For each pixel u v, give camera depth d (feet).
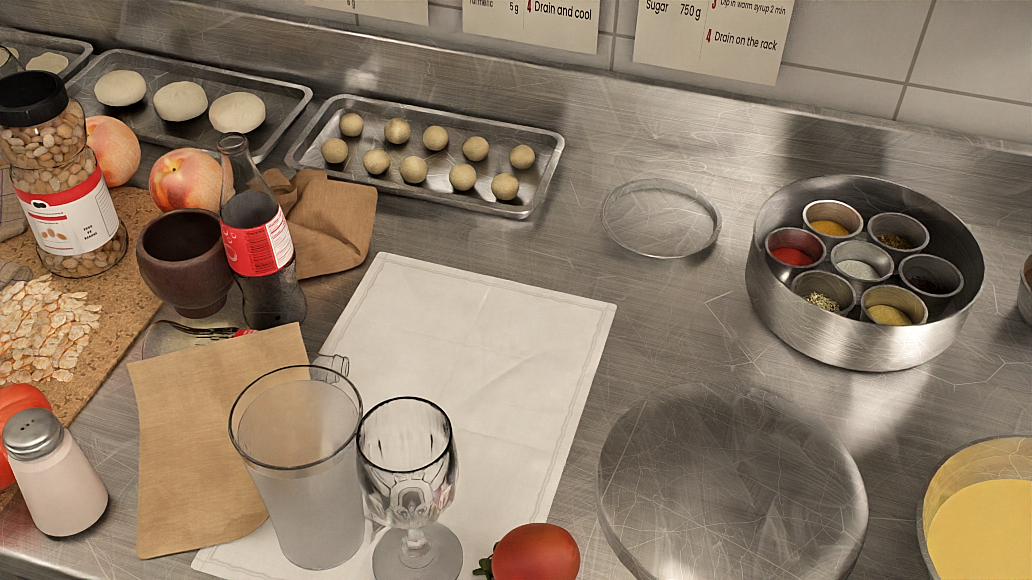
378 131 3.812
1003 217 3.430
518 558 2.304
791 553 2.474
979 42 3.118
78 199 3.016
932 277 3.167
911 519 2.636
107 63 4.069
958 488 2.521
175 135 3.777
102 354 2.990
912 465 2.759
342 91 3.924
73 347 2.993
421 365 2.991
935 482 2.432
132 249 3.321
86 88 3.971
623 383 2.955
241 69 4.003
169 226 3.087
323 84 3.929
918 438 2.826
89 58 4.172
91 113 3.871
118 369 2.967
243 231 2.746
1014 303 3.215
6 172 3.595
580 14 3.405
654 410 2.791
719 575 2.429
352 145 3.747
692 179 3.649
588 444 2.795
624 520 2.540
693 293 3.228
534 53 3.629
